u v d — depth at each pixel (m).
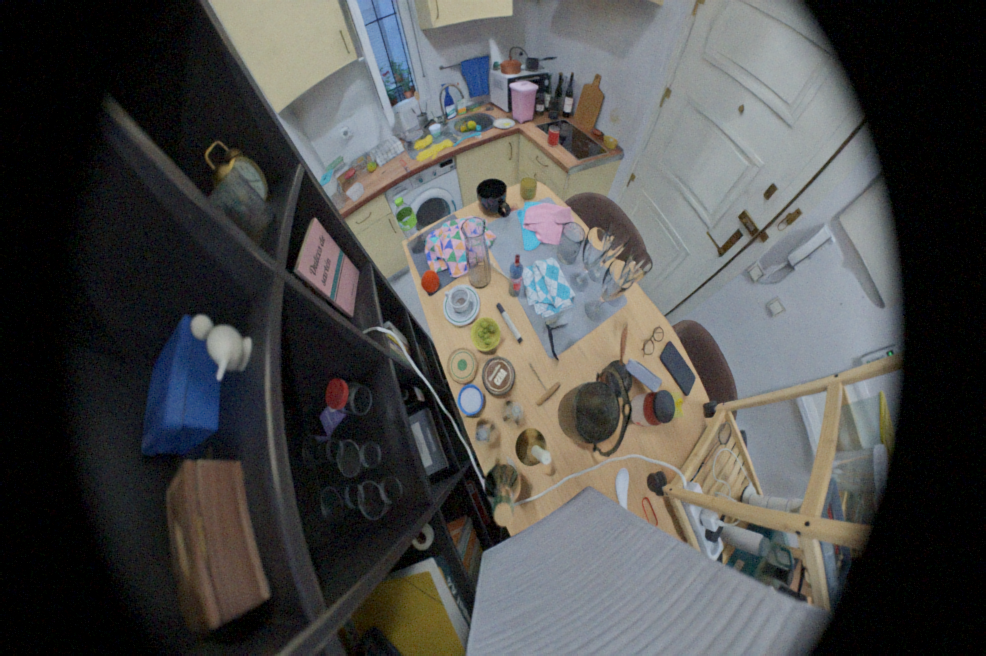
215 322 0.176
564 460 0.490
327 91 0.894
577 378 0.554
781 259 0.418
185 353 0.116
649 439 0.468
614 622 0.121
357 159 1.232
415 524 0.299
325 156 1.220
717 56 0.309
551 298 0.610
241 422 0.141
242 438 0.135
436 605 0.252
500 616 0.212
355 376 0.521
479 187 0.731
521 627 0.178
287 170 0.317
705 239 0.786
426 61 1.058
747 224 0.507
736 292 0.717
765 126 0.274
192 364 0.125
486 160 1.436
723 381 0.524
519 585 0.263
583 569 0.223
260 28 0.315
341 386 0.408
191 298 0.132
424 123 1.360
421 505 0.412
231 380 0.160
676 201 0.894
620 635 0.104
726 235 0.650
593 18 0.691
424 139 1.331
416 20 0.805
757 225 0.466
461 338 0.630
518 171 1.638
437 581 0.280
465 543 0.520
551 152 1.139
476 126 1.462
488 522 0.890
